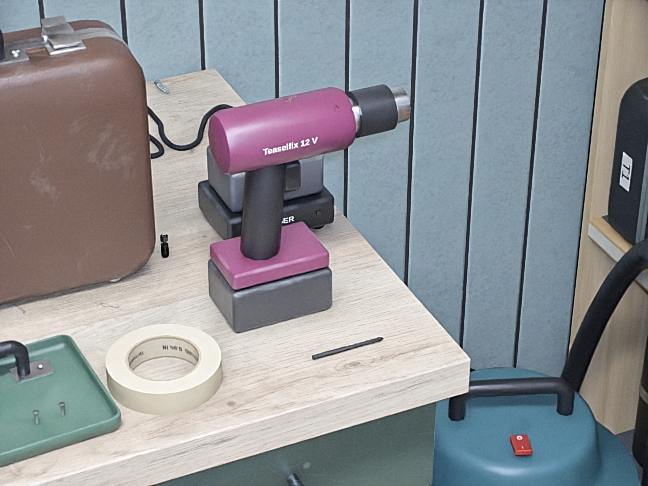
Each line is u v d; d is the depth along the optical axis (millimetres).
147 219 1599
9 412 1459
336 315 1590
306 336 1561
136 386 1459
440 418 2102
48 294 1619
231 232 1664
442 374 1527
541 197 2385
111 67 1499
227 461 1468
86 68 1490
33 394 1481
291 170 1525
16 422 1448
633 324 2506
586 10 2243
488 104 2254
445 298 2407
